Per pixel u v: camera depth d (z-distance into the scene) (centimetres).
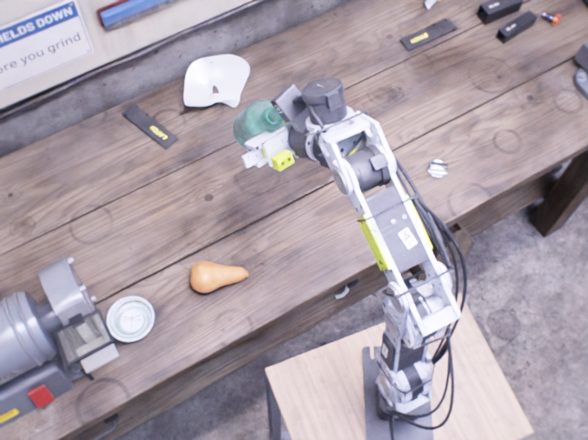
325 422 136.9
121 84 166.7
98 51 151.4
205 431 225.1
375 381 132.8
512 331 240.9
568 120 170.7
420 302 104.3
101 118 169.5
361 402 138.7
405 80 175.6
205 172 163.3
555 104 172.8
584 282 249.1
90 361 128.2
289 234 156.4
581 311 244.4
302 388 139.8
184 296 149.7
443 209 159.6
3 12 130.8
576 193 227.3
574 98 173.6
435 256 213.6
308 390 139.6
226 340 145.6
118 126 168.6
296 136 112.5
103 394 140.4
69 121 167.5
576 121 170.6
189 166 163.9
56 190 160.7
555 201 239.4
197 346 144.9
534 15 181.4
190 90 172.1
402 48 180.0
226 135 167.8
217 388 231.2
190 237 155.9
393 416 126.6
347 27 182.9
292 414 137.5
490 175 163.7
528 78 176.4
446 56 179.0
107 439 204.3
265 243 155.4
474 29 183.1
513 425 137.1
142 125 168.2
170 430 225.1
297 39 180.9
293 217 158.3
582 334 240.7
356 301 224.3
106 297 149.9
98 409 139.1
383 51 179.5
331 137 100.0
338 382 140.4
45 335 125.8
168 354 144.1
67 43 144.5
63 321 122.6
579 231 258.0
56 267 127.7
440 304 104.5
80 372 140.9
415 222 100.0
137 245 154.9
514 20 180.6
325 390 139.6
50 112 161.7
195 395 230.1
